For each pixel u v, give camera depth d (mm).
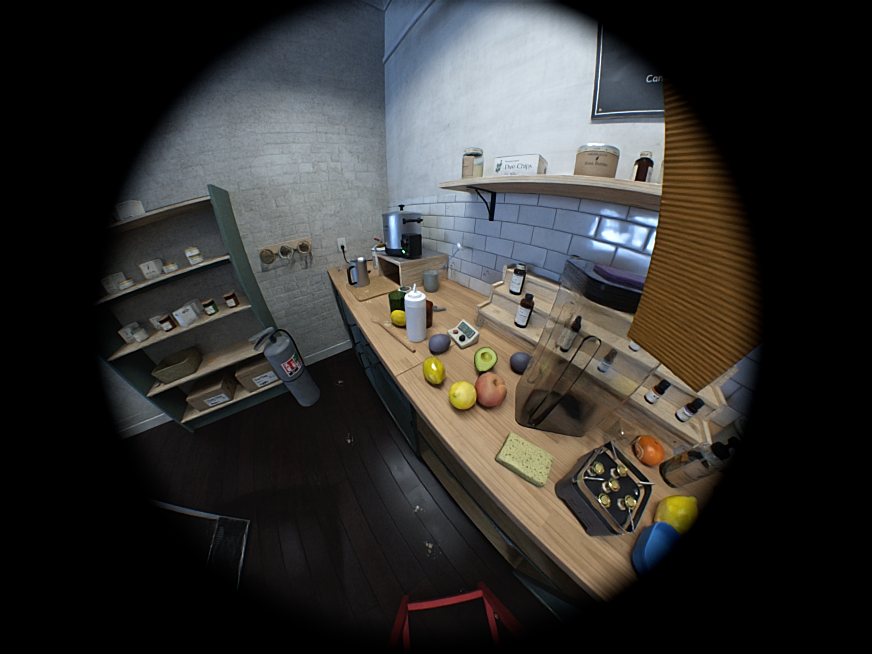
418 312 537
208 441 770
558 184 338
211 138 486
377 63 746
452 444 321
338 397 1319
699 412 191
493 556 495
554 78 294
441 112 671
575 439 296
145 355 576
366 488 786
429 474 877
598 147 239
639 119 206
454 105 601
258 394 1126
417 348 575
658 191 178
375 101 913
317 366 1589
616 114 236
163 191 433
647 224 299
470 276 956
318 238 1213
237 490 596
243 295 1006
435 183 917
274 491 664
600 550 122
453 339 599
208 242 725
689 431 183
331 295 1488
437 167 856
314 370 1542
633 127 227
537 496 219
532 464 251
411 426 629
